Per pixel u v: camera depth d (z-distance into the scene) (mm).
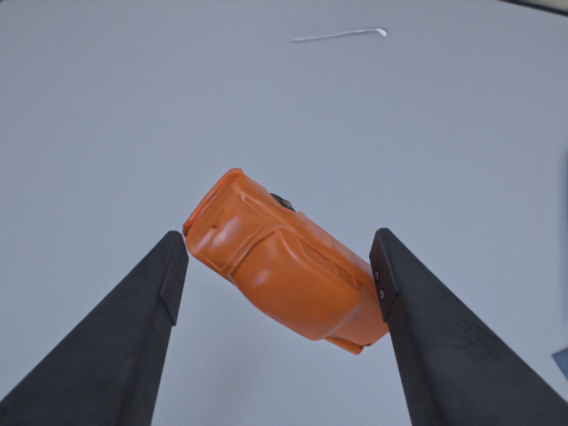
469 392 93
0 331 376
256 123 488
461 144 467
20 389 93
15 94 518
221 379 352
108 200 441
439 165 454
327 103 502
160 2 602
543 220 419
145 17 586
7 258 410
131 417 95
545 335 365
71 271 402
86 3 603
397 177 448
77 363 99
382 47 547
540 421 88
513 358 100
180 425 336
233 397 345
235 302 384
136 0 605
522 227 416
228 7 593
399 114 491
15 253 413
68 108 505
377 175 449
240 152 468
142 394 103
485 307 377
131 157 468
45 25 581
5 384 354
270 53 546
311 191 441
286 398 344
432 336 105
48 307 386
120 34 569
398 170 452
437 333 106
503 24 563
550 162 453
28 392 93
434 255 403
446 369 97
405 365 114
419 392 103
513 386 94
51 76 532
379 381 349
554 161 453
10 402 91
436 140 471
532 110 489
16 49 558
